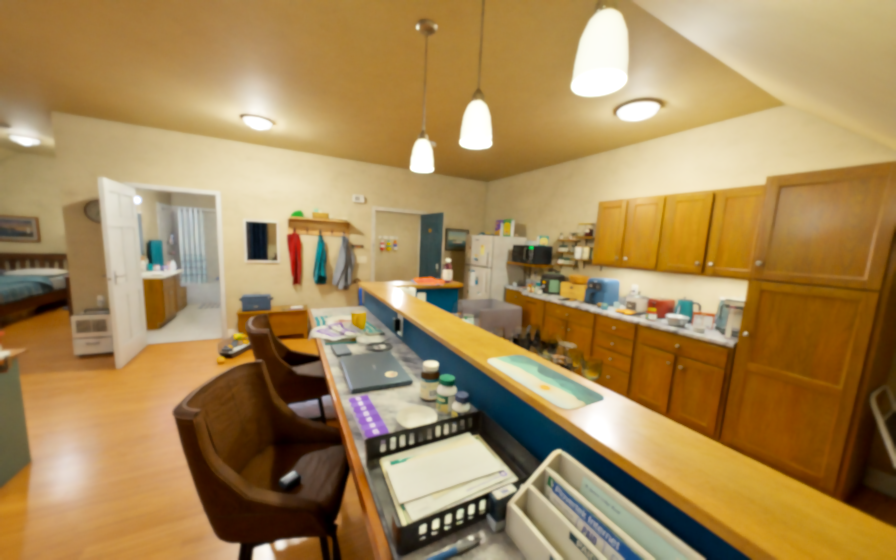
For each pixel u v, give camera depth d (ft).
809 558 1.164
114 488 6.112
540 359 3.091
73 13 6.083
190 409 2.837
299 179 15.471
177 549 5.007
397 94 8.792
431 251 17.490
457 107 9.441
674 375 8.949
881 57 2.541
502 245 16.394
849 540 1.248
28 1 5.813
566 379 2.635
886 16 1.928
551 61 6.874
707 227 8.961
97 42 7.008
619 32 2.519
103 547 4.981
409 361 4.412
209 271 23.772
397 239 30.346
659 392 9.274
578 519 1.677
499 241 16.268
